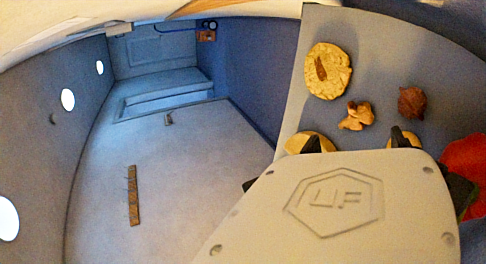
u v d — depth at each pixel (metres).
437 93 0.100
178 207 1.282
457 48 0.062
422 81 0.114
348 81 0.205
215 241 0.057
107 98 2.864
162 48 3.948
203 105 2.713
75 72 1.576
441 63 0.086
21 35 0.098
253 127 2.284
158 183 1.450
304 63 0.276
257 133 2.192
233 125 2.303
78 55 1.633
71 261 0.625
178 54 4.273
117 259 0.812
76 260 0.656
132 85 3.419
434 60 0.093
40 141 0.796
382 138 0.180
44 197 0.691
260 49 1.777
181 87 3.314
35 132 0.734
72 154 1.351
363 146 0.210
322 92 0.247
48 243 0.521
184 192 1.410
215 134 2.118
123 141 1.865
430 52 0.094
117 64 3.466
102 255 0.791
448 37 0.110
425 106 0.108
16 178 0.413
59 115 1.172
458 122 0.081
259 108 2.136
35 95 0.741
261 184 0.087
